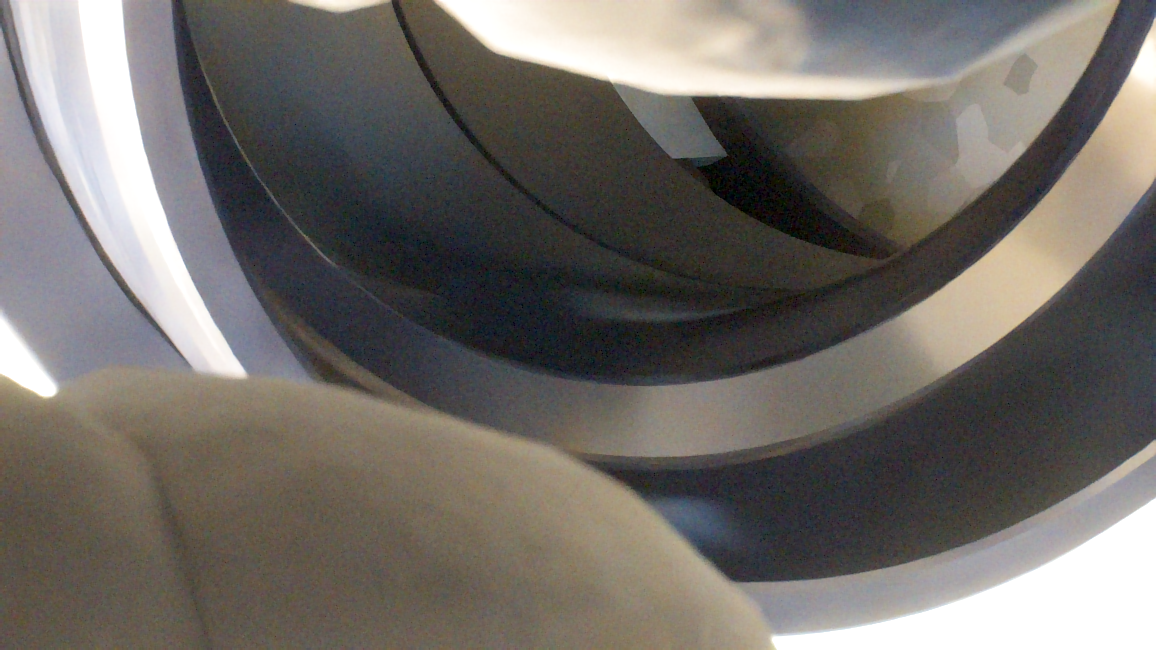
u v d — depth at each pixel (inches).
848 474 4.54
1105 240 4.72
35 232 4.29
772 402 4.66
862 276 5.00
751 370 4.68
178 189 3.81
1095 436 4.45
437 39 6.04
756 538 4.37
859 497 4.48
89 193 4.05
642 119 7.21
